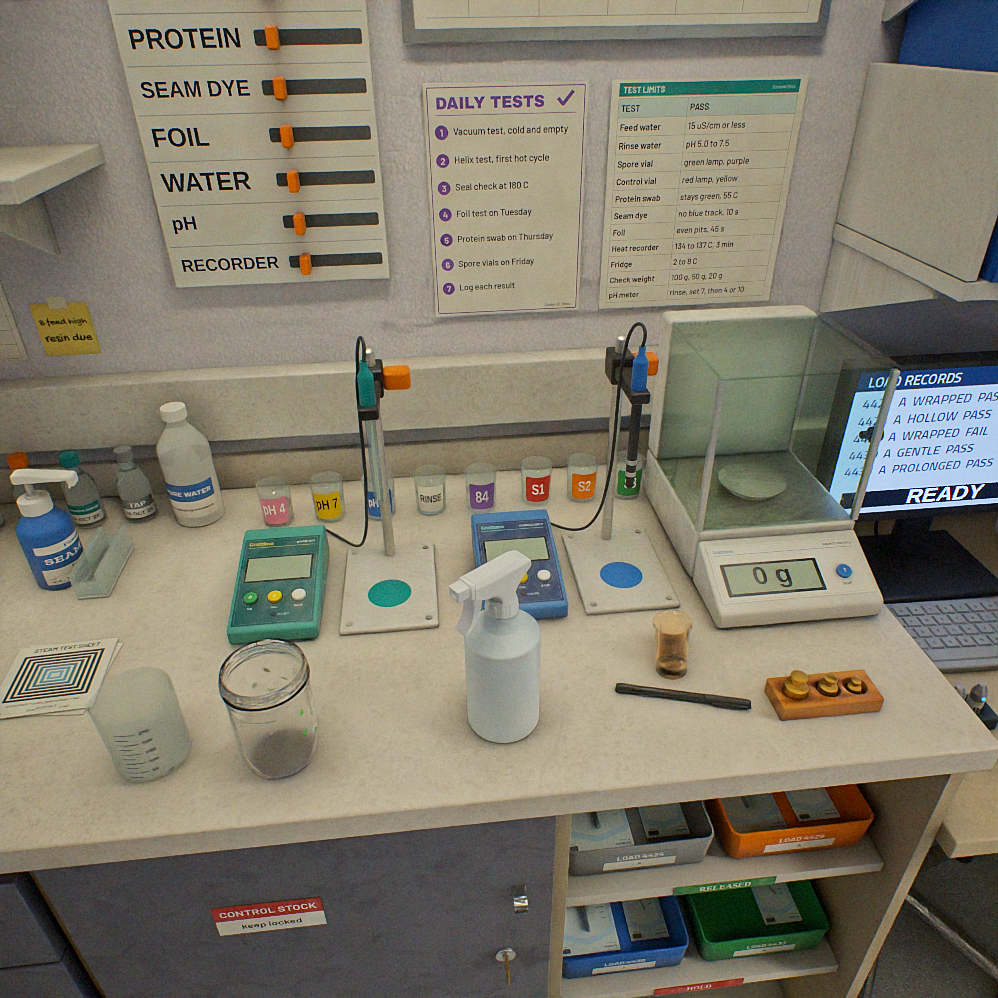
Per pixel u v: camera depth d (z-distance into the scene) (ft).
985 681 3.435
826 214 3.556
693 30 3.067
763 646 2.900
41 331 3.439
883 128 3.160
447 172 3.267
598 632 2.978
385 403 3.663
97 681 2.776
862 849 3.174
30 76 2.935
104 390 3.477
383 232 3.346
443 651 2.900
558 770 2.434
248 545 3.205
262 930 2.613
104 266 3.332
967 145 2.692
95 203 3.196
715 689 2.718
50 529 3.114
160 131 3.047
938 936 4.841
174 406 3.417
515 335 3.706
